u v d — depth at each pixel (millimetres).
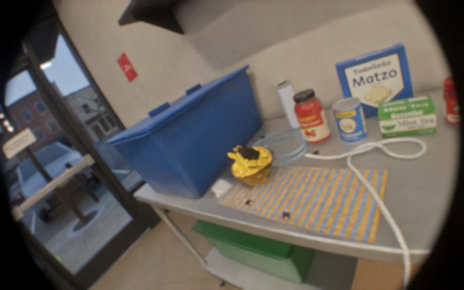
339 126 549
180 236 1067
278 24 757
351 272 772
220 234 934
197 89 924
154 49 1218
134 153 701
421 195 317
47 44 2344
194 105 659
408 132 453
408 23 523
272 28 779
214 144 723
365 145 494
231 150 793
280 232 412
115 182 1973
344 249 330
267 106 1000
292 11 703
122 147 732
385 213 317
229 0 804
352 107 497
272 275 932
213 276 1199
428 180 332
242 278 987
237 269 1048
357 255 320
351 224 343
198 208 620
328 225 365
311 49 744
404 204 323
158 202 788
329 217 379
